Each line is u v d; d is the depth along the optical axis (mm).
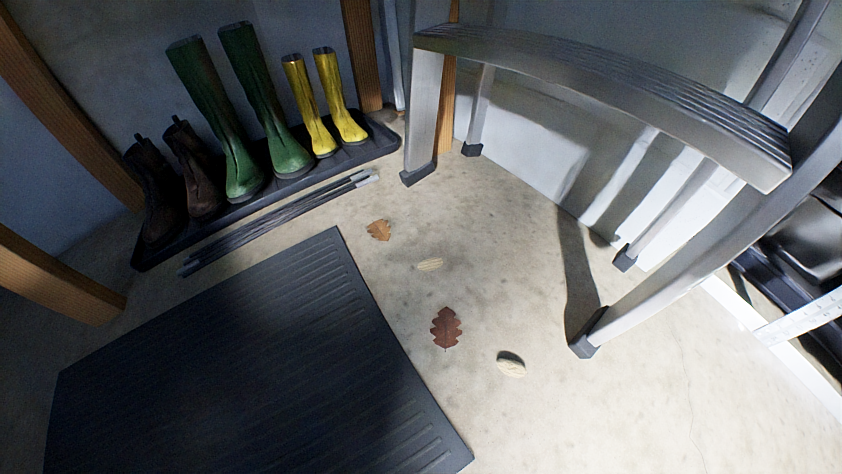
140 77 345
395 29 581
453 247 400
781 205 73
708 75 167
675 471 157
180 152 412
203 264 358
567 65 151
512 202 477
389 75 778
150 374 222
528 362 273
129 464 138
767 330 224
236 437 196
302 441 205
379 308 324
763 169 76
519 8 312
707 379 221
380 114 797
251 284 341
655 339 274
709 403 199
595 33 248
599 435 204
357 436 214
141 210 482
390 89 825
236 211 426
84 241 397
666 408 209
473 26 251
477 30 235
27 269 132
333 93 572
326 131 602
